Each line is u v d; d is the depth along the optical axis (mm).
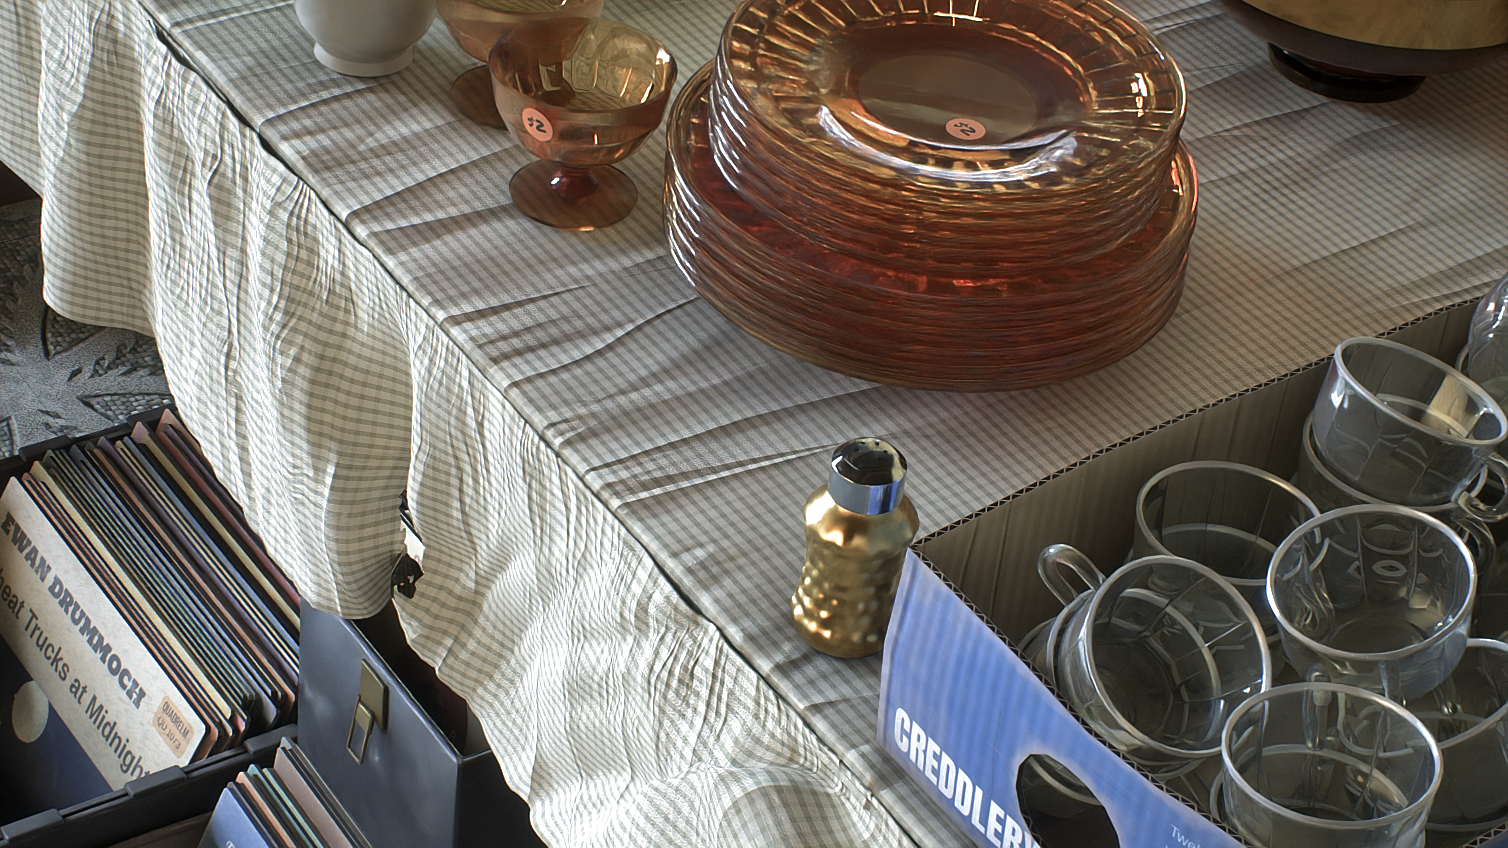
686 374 1553
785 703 1379
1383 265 1692
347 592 1707
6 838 2120
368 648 2027
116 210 1895
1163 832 1202
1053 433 1544
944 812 1328
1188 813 1187
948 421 1544
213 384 1804
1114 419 1559
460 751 2044
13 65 1991
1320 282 1671
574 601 1527
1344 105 1821
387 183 1660
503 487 1575
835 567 1371
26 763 2349
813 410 1540
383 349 1661
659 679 1442
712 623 1416
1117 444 1360
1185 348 1613
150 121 1776
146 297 1925
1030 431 1544
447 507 1630
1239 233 1703
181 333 1828
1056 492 1345
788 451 1513
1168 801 1194
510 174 1678
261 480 1768
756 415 1532
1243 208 1723
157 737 2249
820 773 1381
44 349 3024
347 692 2069
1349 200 1740
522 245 1627
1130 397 1575
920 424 1539
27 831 2126
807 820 1362
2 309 3068
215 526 2383
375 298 1635
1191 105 1803
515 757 1658
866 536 1359
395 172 1669
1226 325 1633
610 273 1615
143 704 2265
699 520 1465
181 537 2371
